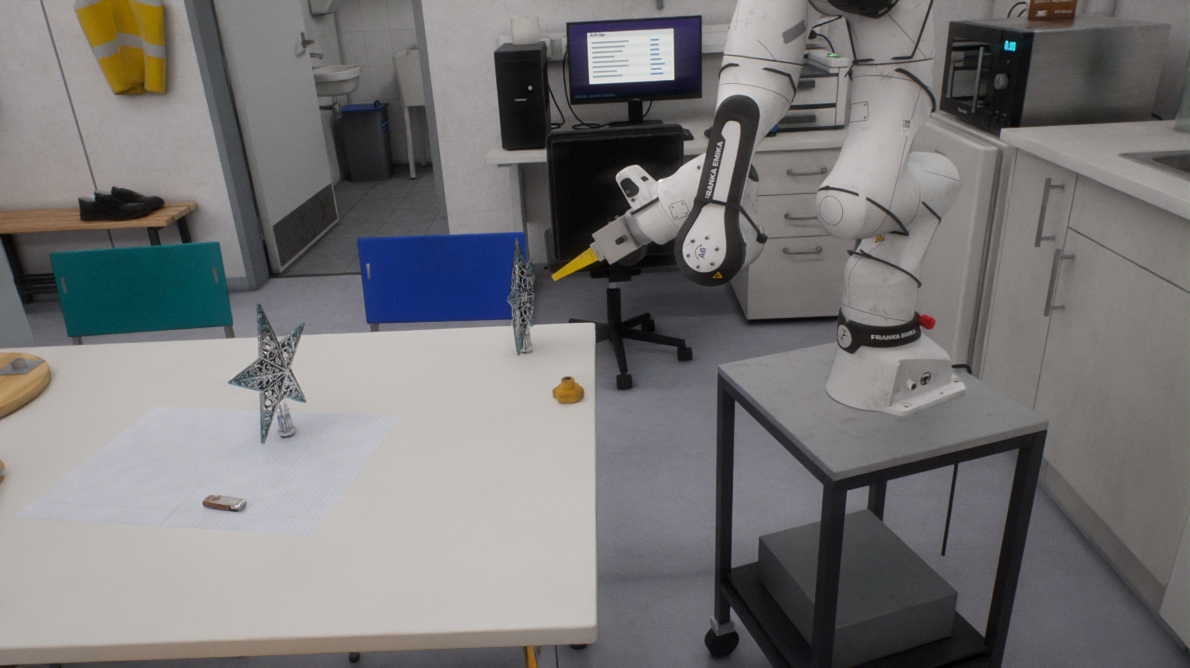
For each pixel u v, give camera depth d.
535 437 1.203
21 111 3.685
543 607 0.881
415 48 6.158
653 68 3.351
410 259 1.873
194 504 1.090
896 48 1.136
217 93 3.687
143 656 0.871
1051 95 2.245
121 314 1.926
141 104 3.671
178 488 1.126
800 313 3.307
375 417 1.282
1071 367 1.968
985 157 2.283
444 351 1.495
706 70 3.606
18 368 1.457
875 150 1.175
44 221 3.646
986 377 2.415
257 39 4.033
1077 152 1.888
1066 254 1.968
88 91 3.650
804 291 3.269
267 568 0.963
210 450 1.215
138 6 3.436
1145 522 1.719
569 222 2.640
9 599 0.936
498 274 1.873
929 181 1.222
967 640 1.479
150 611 0.906
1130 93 2.242
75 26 3.543
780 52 1.117
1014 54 2.229
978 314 2.480
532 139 3.119
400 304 1.901
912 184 1.201
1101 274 1.833
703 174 1.140
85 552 1.008
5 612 0.916
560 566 0.941
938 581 1.476
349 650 0.867
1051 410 2.066
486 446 1.187
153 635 0.872
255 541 1.011
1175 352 1.605
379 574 0.943
